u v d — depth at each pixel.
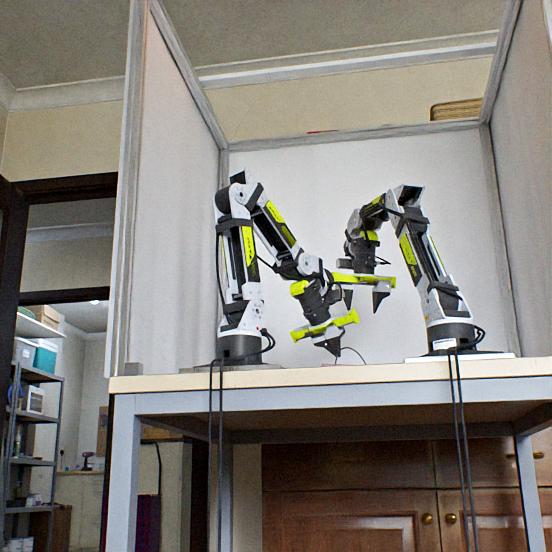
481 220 2.178
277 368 1.248
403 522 2.080
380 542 2.070
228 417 1.707
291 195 2.324
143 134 1.589
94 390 8.148
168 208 1.756
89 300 4.972
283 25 2.945
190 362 1.859
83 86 3.330
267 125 3.137
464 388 1.177
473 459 2.099
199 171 2.103
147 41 1.568
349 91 3.118
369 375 1.203
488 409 1.630
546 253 1.638
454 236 2.173
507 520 2.032
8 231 3.055
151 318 1.567
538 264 1.723
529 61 1.674
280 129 3.117
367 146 2.338
